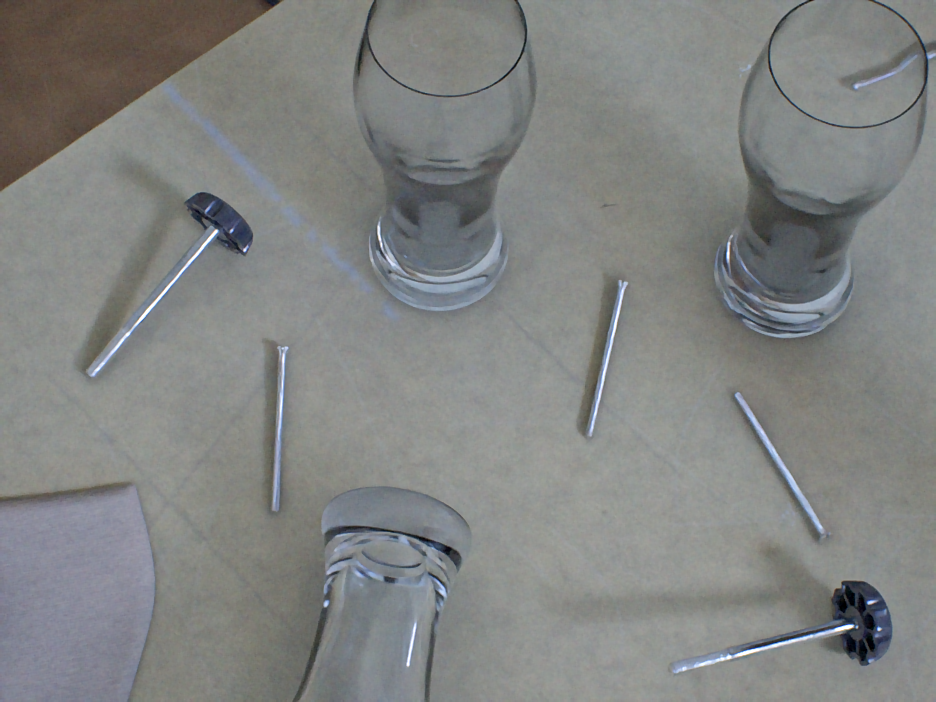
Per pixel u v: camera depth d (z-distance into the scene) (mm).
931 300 1007
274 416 972
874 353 995
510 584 943
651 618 939
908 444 976
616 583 945
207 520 951
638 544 953
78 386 975
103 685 917
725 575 948
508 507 958
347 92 1044
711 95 1049
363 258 1007
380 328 992
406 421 973
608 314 999
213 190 1019
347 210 1017
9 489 954
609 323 997
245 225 984
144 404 973
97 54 2018
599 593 943
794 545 955
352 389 979
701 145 1038
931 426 980
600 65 1054
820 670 931
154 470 960
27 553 940
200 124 1034
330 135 1033
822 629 916
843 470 970
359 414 974
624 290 1000
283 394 973
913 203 1028
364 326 992
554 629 935
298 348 987
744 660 932
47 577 936
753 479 967
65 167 1022
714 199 1026
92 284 997
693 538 955
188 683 920
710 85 1052
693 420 978
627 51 1058
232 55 1050
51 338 985
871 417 981
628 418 977
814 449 974
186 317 991
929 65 1060
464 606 938
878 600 914
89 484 956
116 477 958
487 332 993
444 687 923
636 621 938
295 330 990
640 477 966
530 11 1066
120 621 929
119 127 1032
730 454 972
